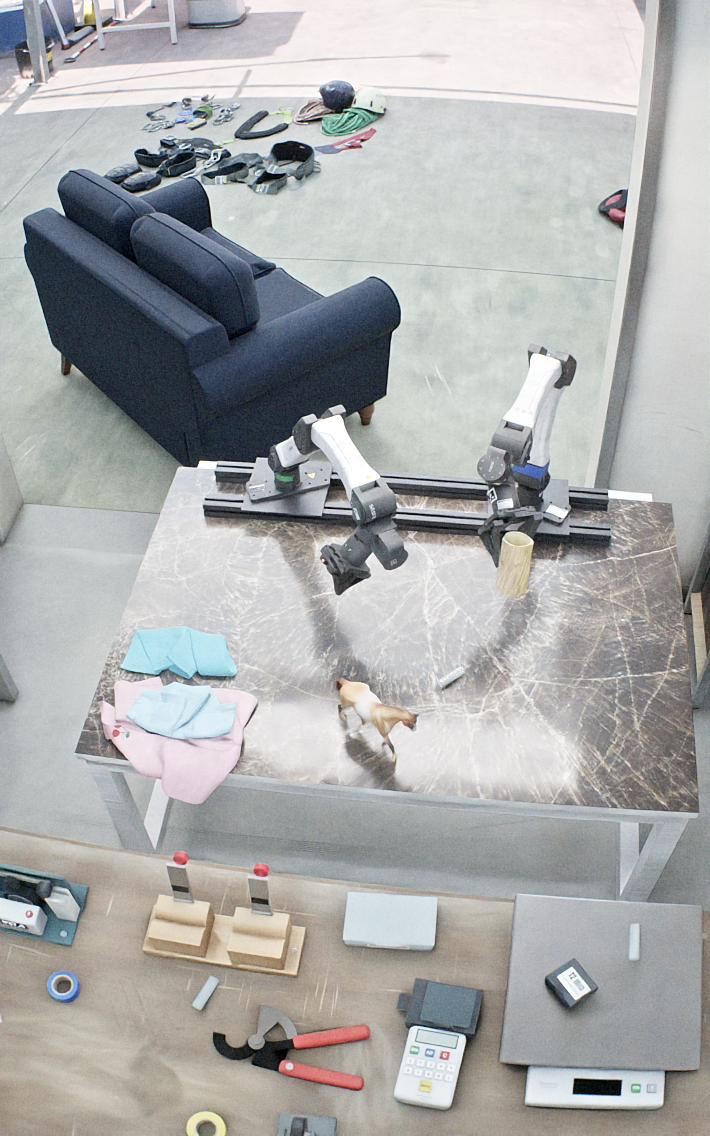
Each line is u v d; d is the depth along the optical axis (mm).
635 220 2290
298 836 2731
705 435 2741
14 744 2952
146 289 3239
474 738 2039
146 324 3200
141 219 3288
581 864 2638
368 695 1971
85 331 3717
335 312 3330
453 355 4221
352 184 5397
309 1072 1449
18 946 1619
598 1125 1379
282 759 2019
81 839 2731
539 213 5120
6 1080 1444
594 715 2065
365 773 1992
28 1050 1485
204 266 3057
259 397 3336
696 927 1540
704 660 2952
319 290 4610
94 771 2103
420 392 4050
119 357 3555
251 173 5553
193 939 1556
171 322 3093
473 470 3721
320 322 3300
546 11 8094
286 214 5163
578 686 2117
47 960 1602
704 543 2993
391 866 2660
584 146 5773
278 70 6876
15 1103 1416
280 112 6226
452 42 7303
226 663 2154
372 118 6041
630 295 2408
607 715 2064
